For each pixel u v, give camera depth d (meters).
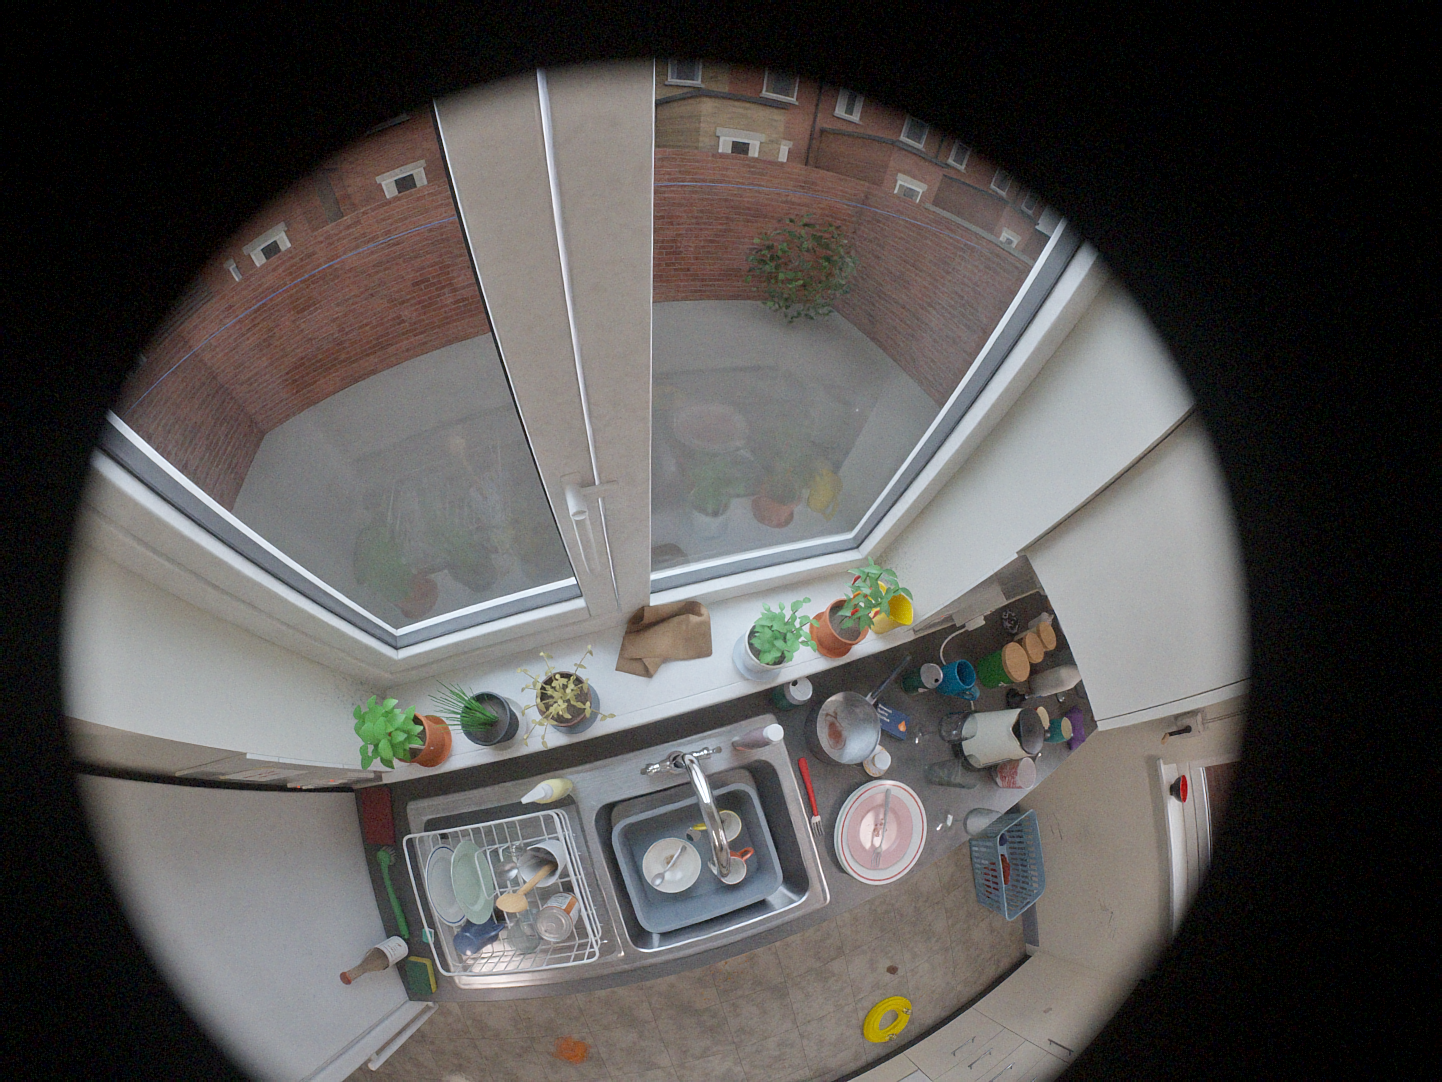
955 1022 1.058
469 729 0.580
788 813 0.799
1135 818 0.742
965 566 0.555
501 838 0.767
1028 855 1.366
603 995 1.319
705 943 0.691
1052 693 0.803
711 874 0.891
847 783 0.812
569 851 0.764
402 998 0.581
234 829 0.386
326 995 0.394
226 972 0.230
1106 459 0.239
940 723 0.856
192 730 0.242
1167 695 0.222
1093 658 0.346
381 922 0.665
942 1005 1.200
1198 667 0.173
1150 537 0.219
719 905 0.779
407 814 0.765
